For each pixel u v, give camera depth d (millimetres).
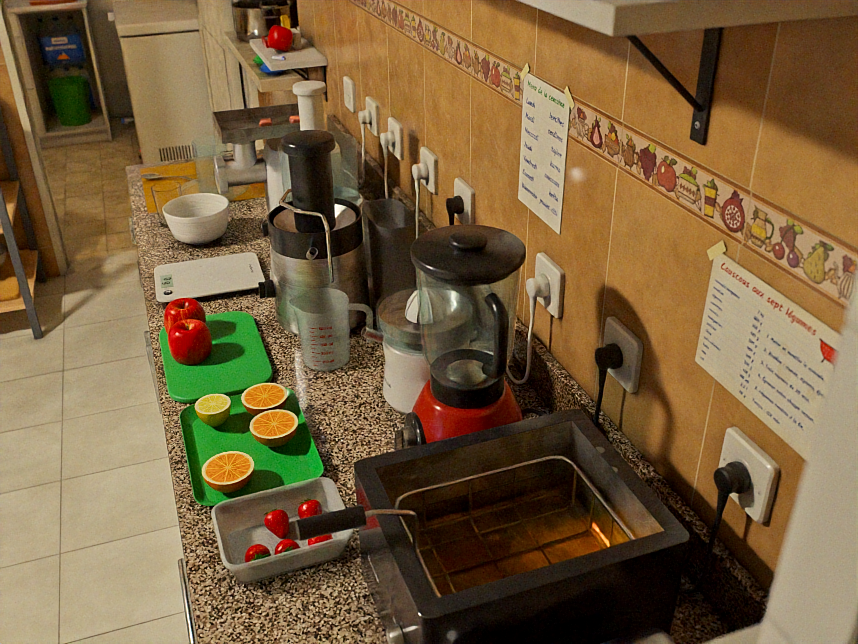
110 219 4390
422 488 1011
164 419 1393
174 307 1562
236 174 1924
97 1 5542
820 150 767
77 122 5449
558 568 852
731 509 1002
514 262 1049
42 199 3658
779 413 886
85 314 3532
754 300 890
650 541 882
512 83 1351
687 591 1045
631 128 1053
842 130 739
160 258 1914
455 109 1609
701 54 892
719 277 939
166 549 2374
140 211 2151
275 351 1569
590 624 894
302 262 1514
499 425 1162
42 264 3790
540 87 1259
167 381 1469
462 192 1625
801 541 352
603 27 625
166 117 4762
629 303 1137
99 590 2247
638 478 967
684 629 1017
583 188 1197
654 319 1086
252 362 1517
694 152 943
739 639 449
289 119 1901
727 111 878
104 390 3052
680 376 1053
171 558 2345
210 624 1032
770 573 953
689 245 985
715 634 1009
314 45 2649
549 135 1261
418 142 1855
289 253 1514
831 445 325
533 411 1391
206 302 1734
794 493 889
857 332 304
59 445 2781
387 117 2043
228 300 1740
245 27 3336
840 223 761
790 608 367
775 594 375
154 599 2220
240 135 1836
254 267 1828
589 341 1267
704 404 1015
